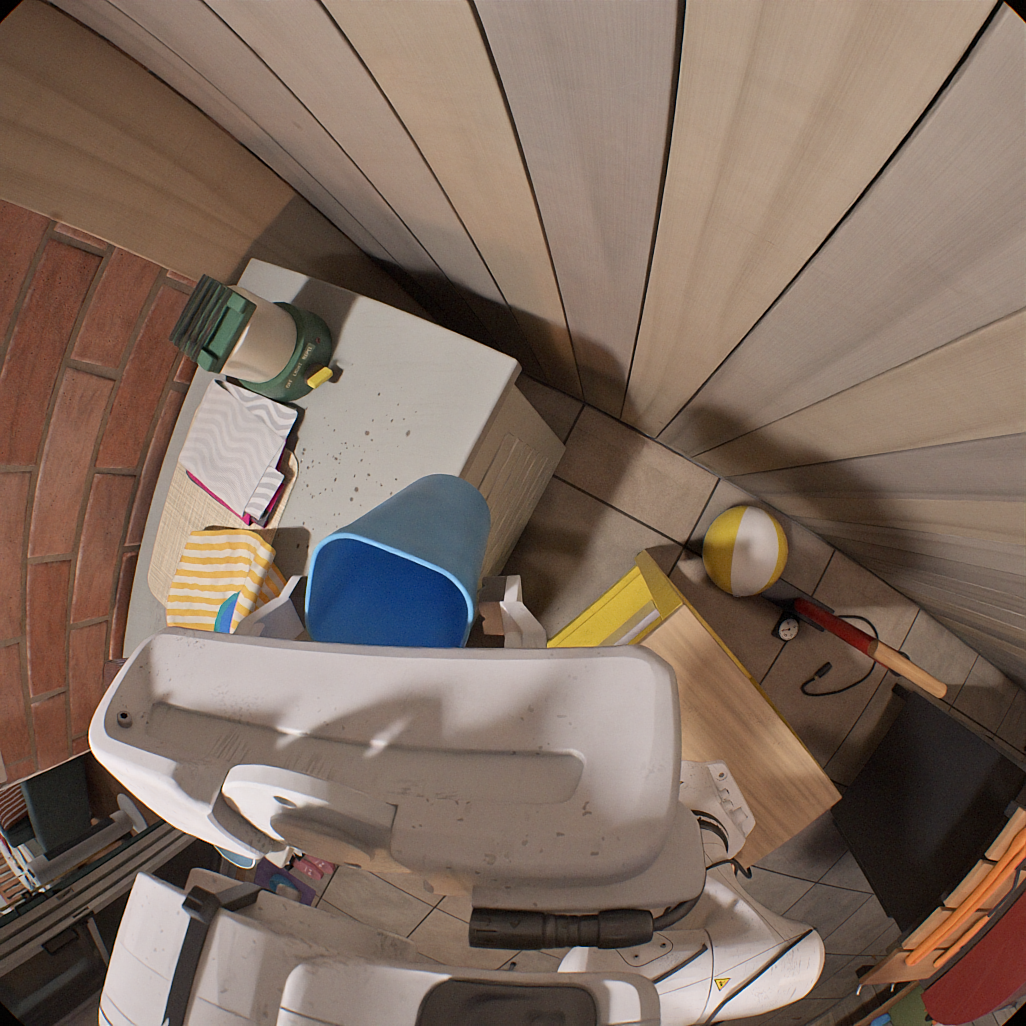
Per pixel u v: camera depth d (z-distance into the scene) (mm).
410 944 81
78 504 419
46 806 1371
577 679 135
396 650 150
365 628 209
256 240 498
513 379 456
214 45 176
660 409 850
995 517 314
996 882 264
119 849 1052
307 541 483
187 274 429
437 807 103
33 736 394
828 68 90
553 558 1282
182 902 52
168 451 522
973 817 516
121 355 400
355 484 470
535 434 763
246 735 123
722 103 145
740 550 1015
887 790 868
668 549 1227
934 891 477
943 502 391
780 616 1171
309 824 99
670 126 188
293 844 112
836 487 628
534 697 131
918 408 282
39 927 384
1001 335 145
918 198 120
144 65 190
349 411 469
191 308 343
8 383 262
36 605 384
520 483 863
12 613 343
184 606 487
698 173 208
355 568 218
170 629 160
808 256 221
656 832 93
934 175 101
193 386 511
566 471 1268
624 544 1248
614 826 95
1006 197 76
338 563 196
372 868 122
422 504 206
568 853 91
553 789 108
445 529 193
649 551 1236
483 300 720
